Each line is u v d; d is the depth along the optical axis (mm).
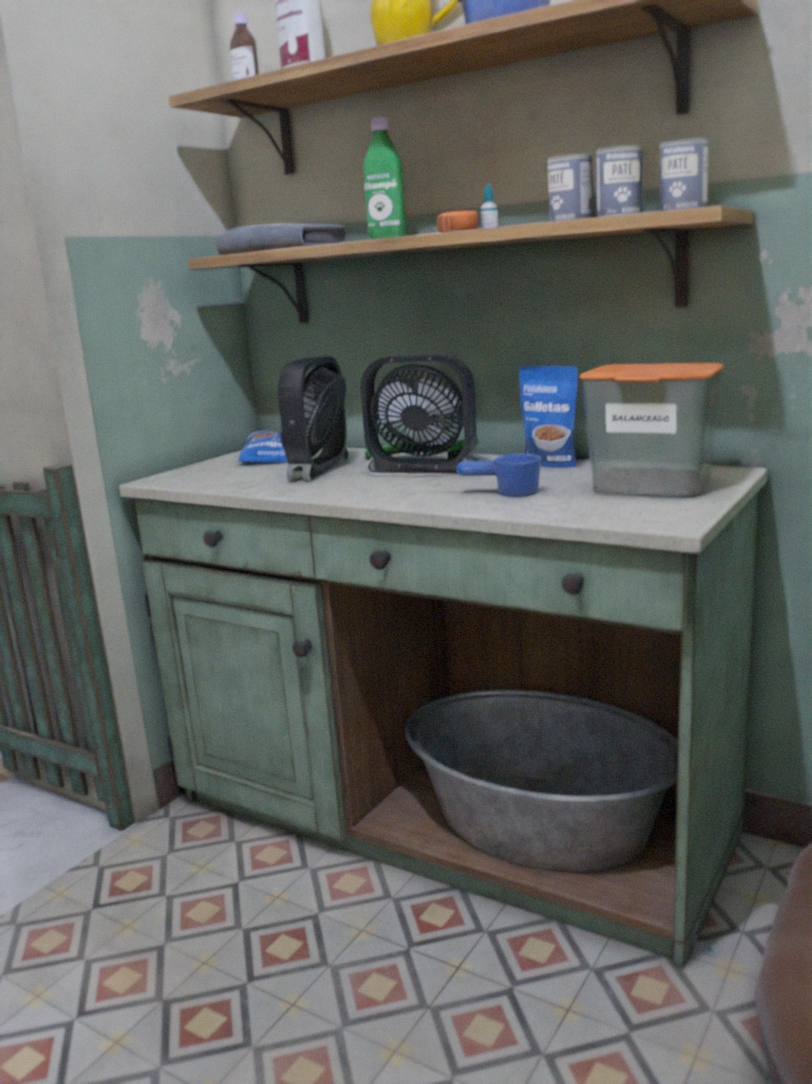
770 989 1243
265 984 1511
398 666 1905
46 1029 1442
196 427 2045
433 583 1509
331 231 1853
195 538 1791
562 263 1701
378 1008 1444
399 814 1850
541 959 1523
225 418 2122
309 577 1655
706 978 1454
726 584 1461
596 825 1573
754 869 1708
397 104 1792
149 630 1983
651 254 1609
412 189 1826
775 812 1769
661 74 1519
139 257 1861
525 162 1687
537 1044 1353
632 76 1545
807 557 1609
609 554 1324
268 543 1687
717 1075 1275
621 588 1329
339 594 1700
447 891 1712
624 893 1566
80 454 1788
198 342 2025
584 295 1696
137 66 1810
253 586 1740
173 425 1986
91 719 1918
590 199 1544
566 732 1895
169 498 1777
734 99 1471
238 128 2012
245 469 1915
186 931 1651
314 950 1582
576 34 1468
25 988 1533
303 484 1729
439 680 2064
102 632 1878
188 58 1920
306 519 1621
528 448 1745
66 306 1727
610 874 1619
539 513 1404
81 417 1781
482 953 1547
